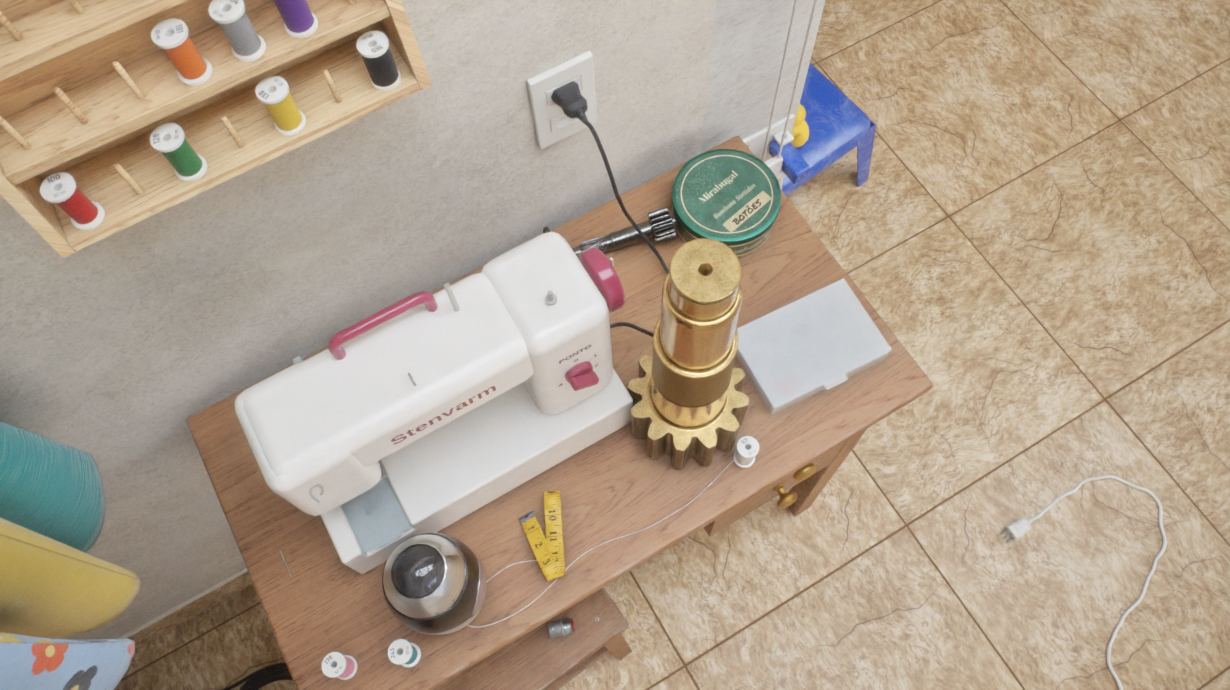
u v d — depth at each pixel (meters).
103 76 0.732
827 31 2.368
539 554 1.085
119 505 1.323
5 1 0.645
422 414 0.882
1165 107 2.249
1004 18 2.372
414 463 1.066
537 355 0.904
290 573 1.102
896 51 2.337
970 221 2.133
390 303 1.262
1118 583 1.799
